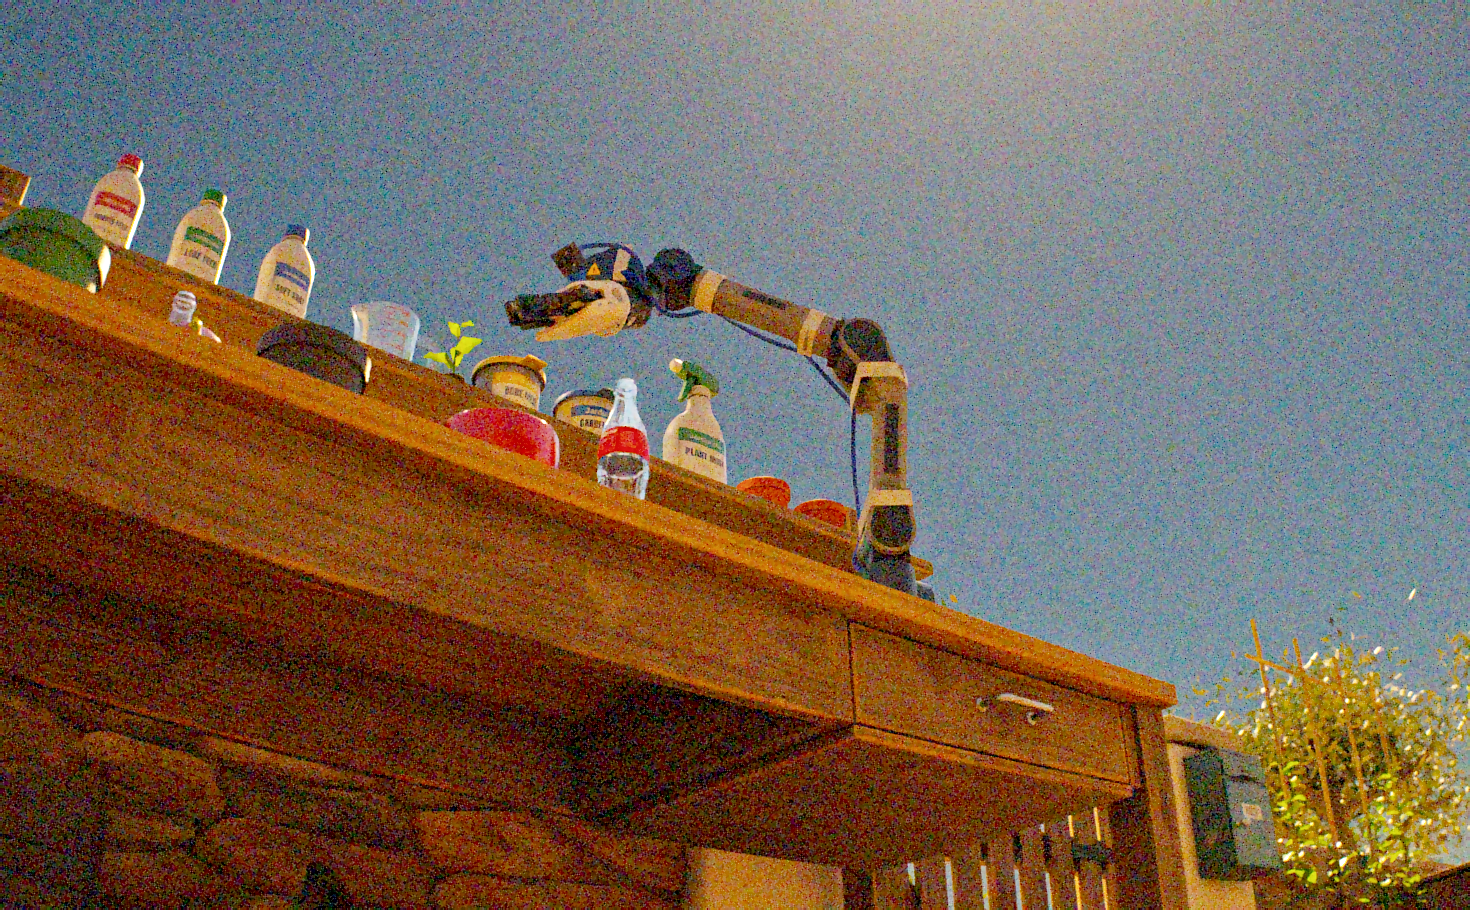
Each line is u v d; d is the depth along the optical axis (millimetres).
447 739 1467
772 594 1255
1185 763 2863
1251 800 2810
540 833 1731
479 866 1627
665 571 1173
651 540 1152
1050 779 1433
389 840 1556
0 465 777
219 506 892
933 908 2218
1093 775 1497
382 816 1564
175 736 1412
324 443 981
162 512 856
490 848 1658
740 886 1849
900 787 1419
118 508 833
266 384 925
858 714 1263
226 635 1328
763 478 2003
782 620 1249
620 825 1534
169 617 1288
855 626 1318
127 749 1360
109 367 871
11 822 731
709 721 1397
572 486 1095
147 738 1403
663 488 1820
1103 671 1543
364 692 1419
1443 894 3479
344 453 990
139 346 863
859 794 1437
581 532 1125
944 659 1394
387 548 981
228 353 912
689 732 1419
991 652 1425
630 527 1129
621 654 1096
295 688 1359
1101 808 2714
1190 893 2670
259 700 1322
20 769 1256
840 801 1461
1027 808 1547
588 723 1592
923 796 1460
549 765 1549
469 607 1010
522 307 1503
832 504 2077
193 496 880
